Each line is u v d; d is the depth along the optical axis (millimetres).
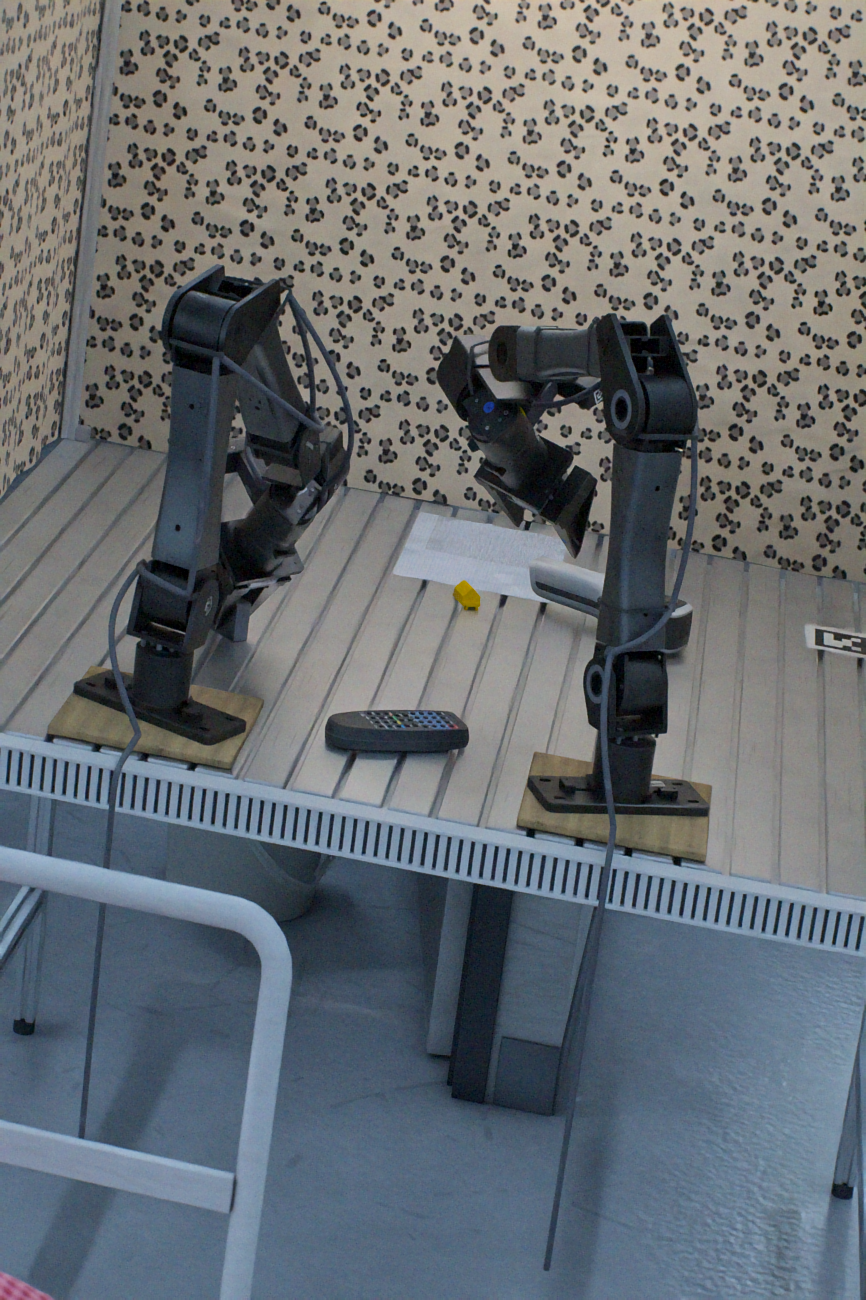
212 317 3142
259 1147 2414
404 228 4145
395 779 3256
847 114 4036
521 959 4441
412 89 4095
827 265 4090
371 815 3123
